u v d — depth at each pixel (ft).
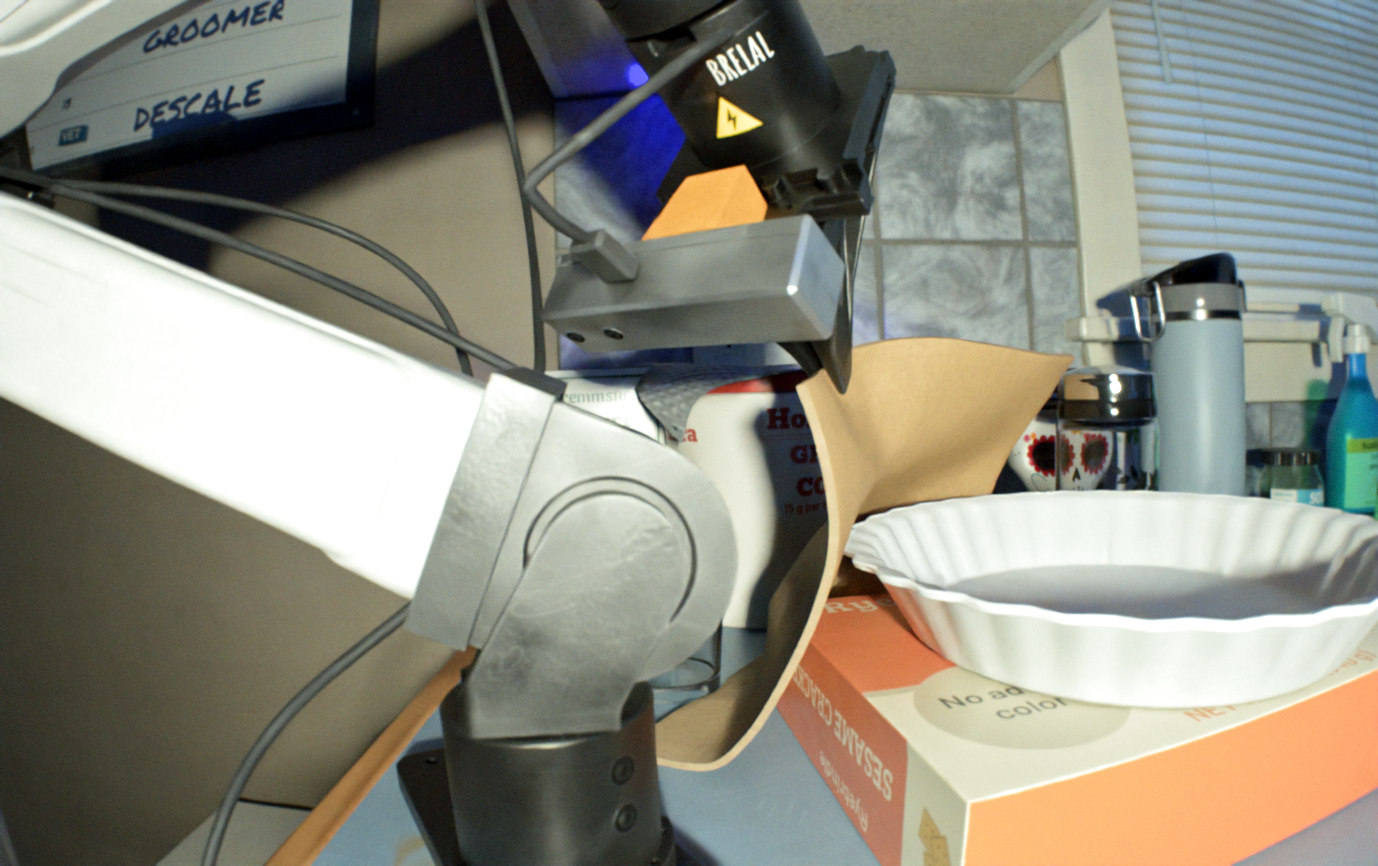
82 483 2.452
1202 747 0.565
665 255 0.682
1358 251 2.457
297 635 2.477
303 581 2.467
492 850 0.591
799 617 0.913
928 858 0.593
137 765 2.511
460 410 0.554
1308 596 0.843
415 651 2.478
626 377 1.847
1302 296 2.596
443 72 2.379
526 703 0.542
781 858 0.736
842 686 0.826
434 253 2.411
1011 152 2.362
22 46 0.524
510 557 0.562
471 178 2.398
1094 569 1.134
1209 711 0.608
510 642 0.538
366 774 0.915
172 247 2.407
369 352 0.579
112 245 0.561
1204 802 0.571
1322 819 0.615
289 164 2.393
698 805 0.857
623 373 1.847
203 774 2.510
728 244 0.643
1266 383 2.377
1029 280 2.390
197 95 2.342
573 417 0.565
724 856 0.745
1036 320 2.390
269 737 0.583
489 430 0.550
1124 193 2.342
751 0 0.659
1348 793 0.617
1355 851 0.540
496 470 0.552
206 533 2.460
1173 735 0.577
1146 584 1.017
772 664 0.955
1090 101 2.325
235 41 2.334
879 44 2.024
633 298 0.681
